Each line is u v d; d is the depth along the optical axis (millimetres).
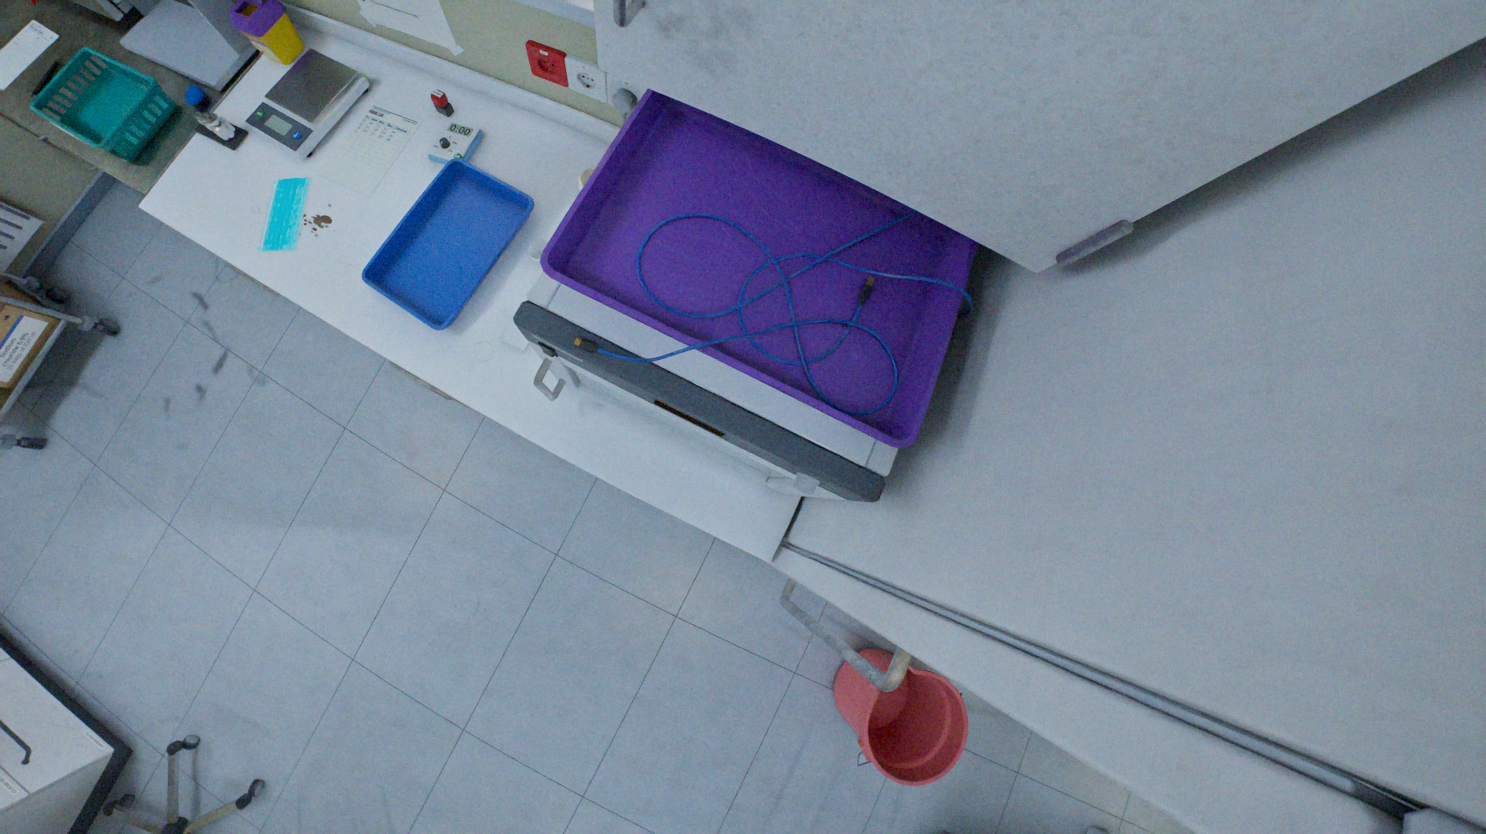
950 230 578
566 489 1739
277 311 1896
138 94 1103
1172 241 326
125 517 1674
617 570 1670
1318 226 227
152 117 1083
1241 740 177
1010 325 499
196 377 1821
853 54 333
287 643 1578
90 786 1330
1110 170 303
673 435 849
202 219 1012
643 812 1460
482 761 1496
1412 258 182
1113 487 291
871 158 414
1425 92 197
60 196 1880
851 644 1603
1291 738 157
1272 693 168
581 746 1515
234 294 1914
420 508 1713
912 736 1412
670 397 540
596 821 1451
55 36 1165
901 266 578
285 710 1519
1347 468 177
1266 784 156
